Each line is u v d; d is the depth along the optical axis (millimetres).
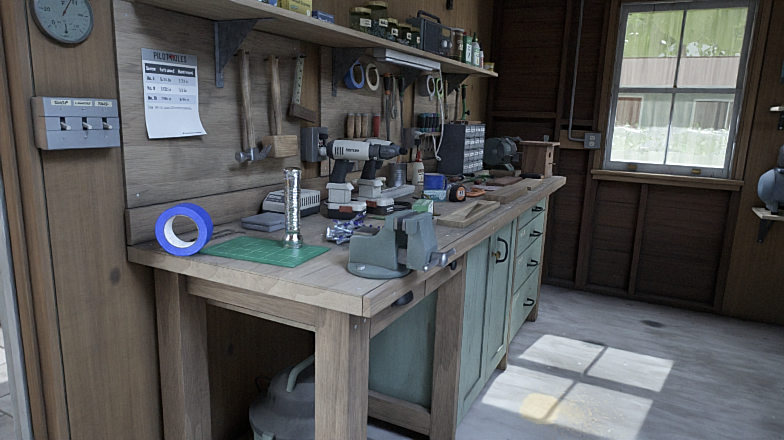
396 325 1928
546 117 3675
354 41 1756
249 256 1195
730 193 3292
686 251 3486
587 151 3668
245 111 1517
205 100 1441
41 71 1062
